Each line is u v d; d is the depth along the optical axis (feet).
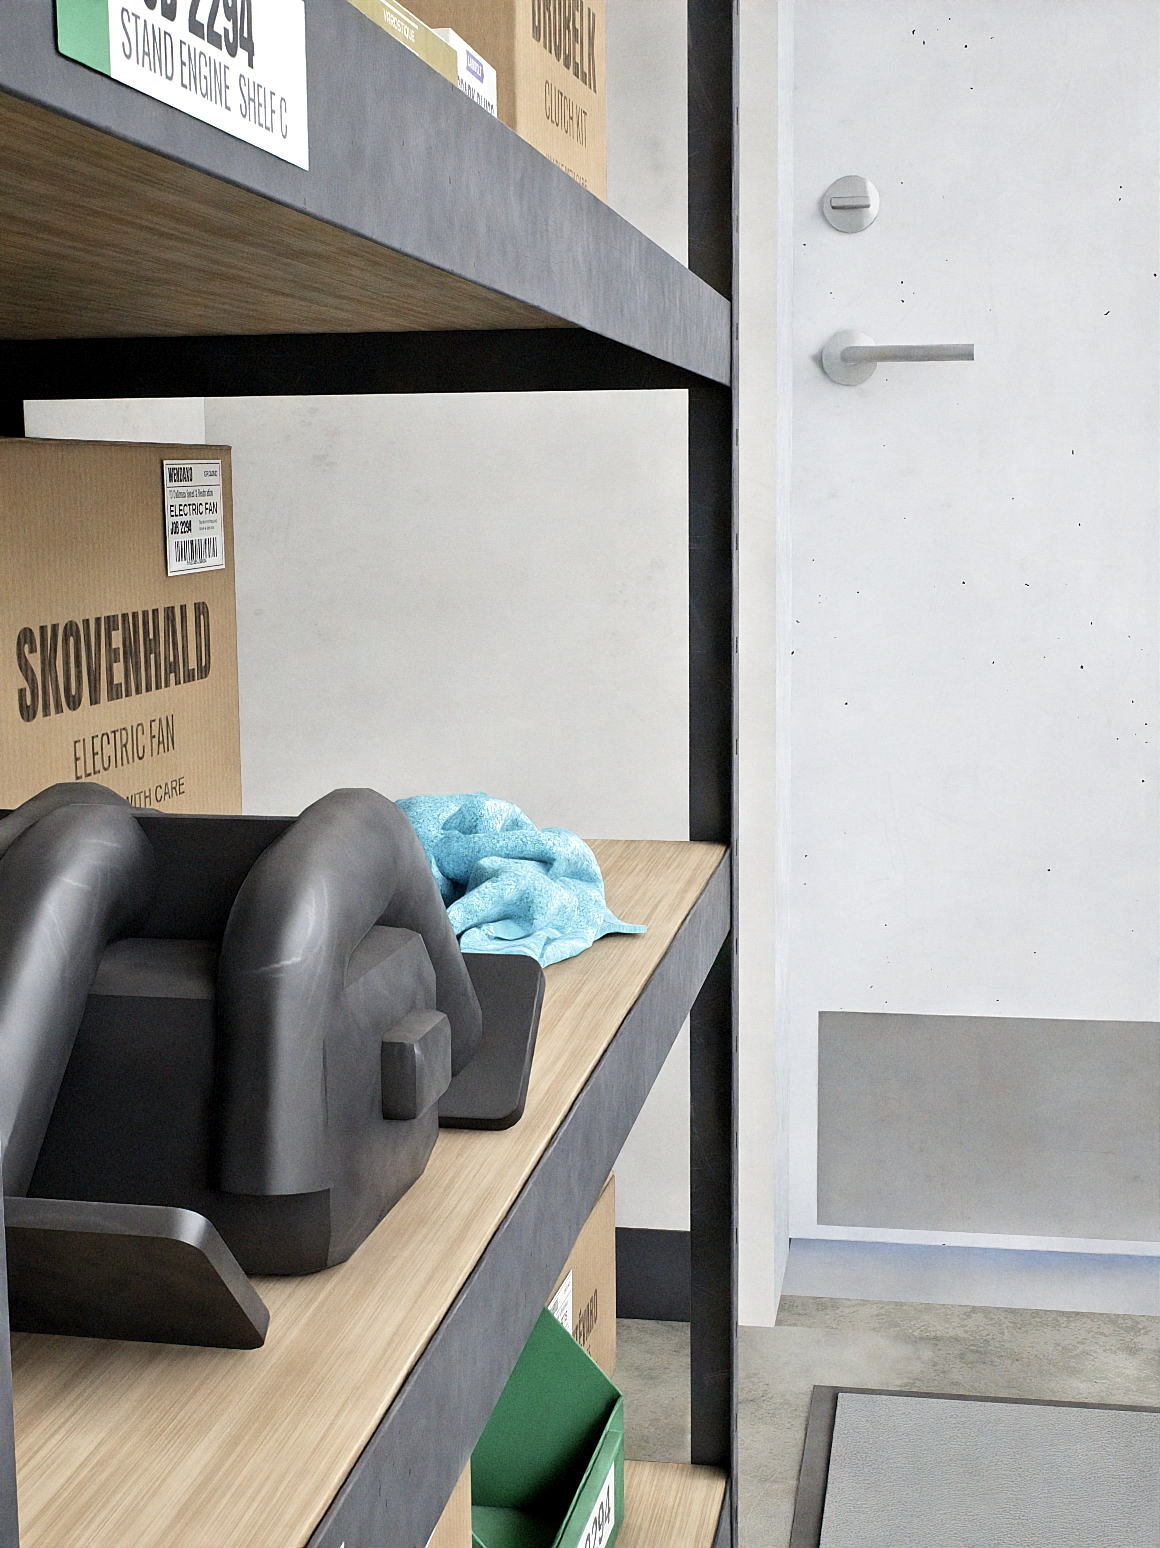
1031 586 7.464
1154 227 7.232
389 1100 2.452
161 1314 2.145
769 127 6.676
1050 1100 7.695
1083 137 7.232
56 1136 2.379
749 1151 7.138
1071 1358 6.928
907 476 7.487
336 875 2.389
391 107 1.978
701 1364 5.475
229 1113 2.294
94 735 4.279
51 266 3.598
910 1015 7.741
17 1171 2.203
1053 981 7.638
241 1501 1.871
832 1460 6.167
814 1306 7.384
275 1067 2.285
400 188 2.014
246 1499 1.874
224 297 4.226
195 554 4.761
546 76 4.252
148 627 4.529
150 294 4.144
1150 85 7.173
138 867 2.491
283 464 7.095
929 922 7.687
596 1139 3.234
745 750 6.956
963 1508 5.873
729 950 5.315
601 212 3.157
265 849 2.434
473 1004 2.938
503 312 4.665
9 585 3.905
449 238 2.212
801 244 7.442
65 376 5.399
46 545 4.049
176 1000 2.348
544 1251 2.823
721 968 5.324
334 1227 2.353
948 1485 6.008
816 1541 5.731
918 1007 7.736
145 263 3.564
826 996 7.790
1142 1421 6.402
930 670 7.564
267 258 3.503
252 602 7.179
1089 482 7.382
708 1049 5.359
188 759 4.755
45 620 4.053
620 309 3.350
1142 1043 7.609
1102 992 7.613
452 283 3.974
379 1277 2.395
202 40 1.473
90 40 1.283
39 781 4.043
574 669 7.019
